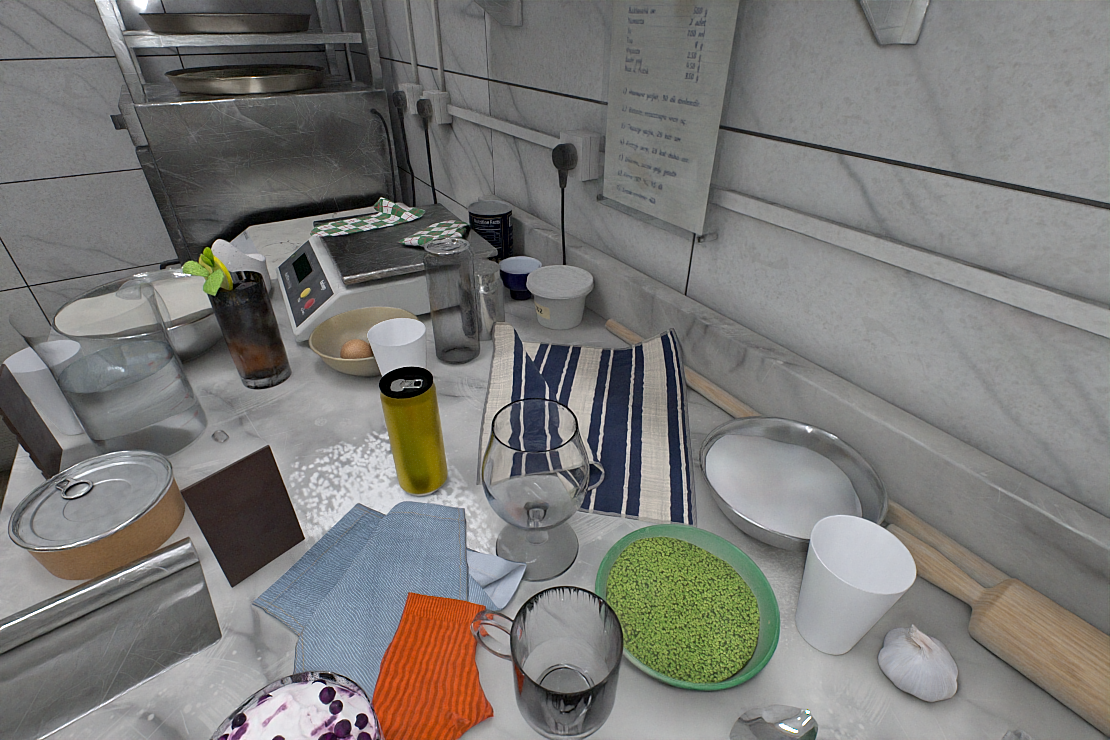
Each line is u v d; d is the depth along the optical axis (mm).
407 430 517
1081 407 436
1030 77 403
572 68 848
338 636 430
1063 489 463
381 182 1575
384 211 1017
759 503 529
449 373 768
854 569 442
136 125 1249
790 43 547
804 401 611
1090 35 371
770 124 592
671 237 773
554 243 968
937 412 533
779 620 406
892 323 544
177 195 1328
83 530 481
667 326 773
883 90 489
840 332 595
